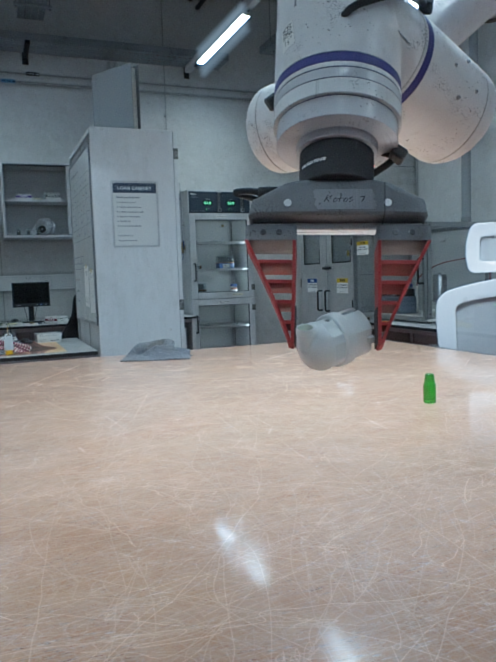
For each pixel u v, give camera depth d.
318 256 5.564
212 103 6.178
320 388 1.279
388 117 0.468
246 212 5.807
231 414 1.068
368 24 0.471
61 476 0.760
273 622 0.426
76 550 0.550
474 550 0.524
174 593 0.469
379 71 0.466
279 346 2.045
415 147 0.609
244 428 0.967
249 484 0.708
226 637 0.410
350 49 0.463
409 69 0.522
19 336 5.579
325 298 5.072
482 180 4.216
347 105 0.455
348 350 0.447
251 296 5.846
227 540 0.560
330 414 1.043
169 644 0.404
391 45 0.482
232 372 1.530
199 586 0.479
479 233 2.240
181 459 0.814
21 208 5.566
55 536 0.582
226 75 6.213
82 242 3.362
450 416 1.000
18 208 5.557
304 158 0.483
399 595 0.456
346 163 0.464
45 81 5.598
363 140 0.473
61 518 0.625
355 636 0.406
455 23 0.799
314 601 0.451
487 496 0.646
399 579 0.479
